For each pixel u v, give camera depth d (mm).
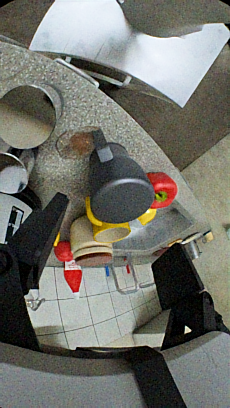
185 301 55
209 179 1303
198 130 1109
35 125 94
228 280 857
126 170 138
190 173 1510
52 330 313
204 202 1301
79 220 331
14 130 88
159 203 267
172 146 1260
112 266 661
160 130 1078
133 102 819
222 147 1212
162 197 243
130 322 562
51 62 75
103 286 620
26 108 76
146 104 845
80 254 285
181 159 1443
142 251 890
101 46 119
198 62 141
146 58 150
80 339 350
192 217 591
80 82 111
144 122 988
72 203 303
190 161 1498
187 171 1548
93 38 98
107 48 125
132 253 862
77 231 313
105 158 122
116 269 759
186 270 64
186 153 1373
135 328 550
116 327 493
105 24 69
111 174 136
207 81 619
